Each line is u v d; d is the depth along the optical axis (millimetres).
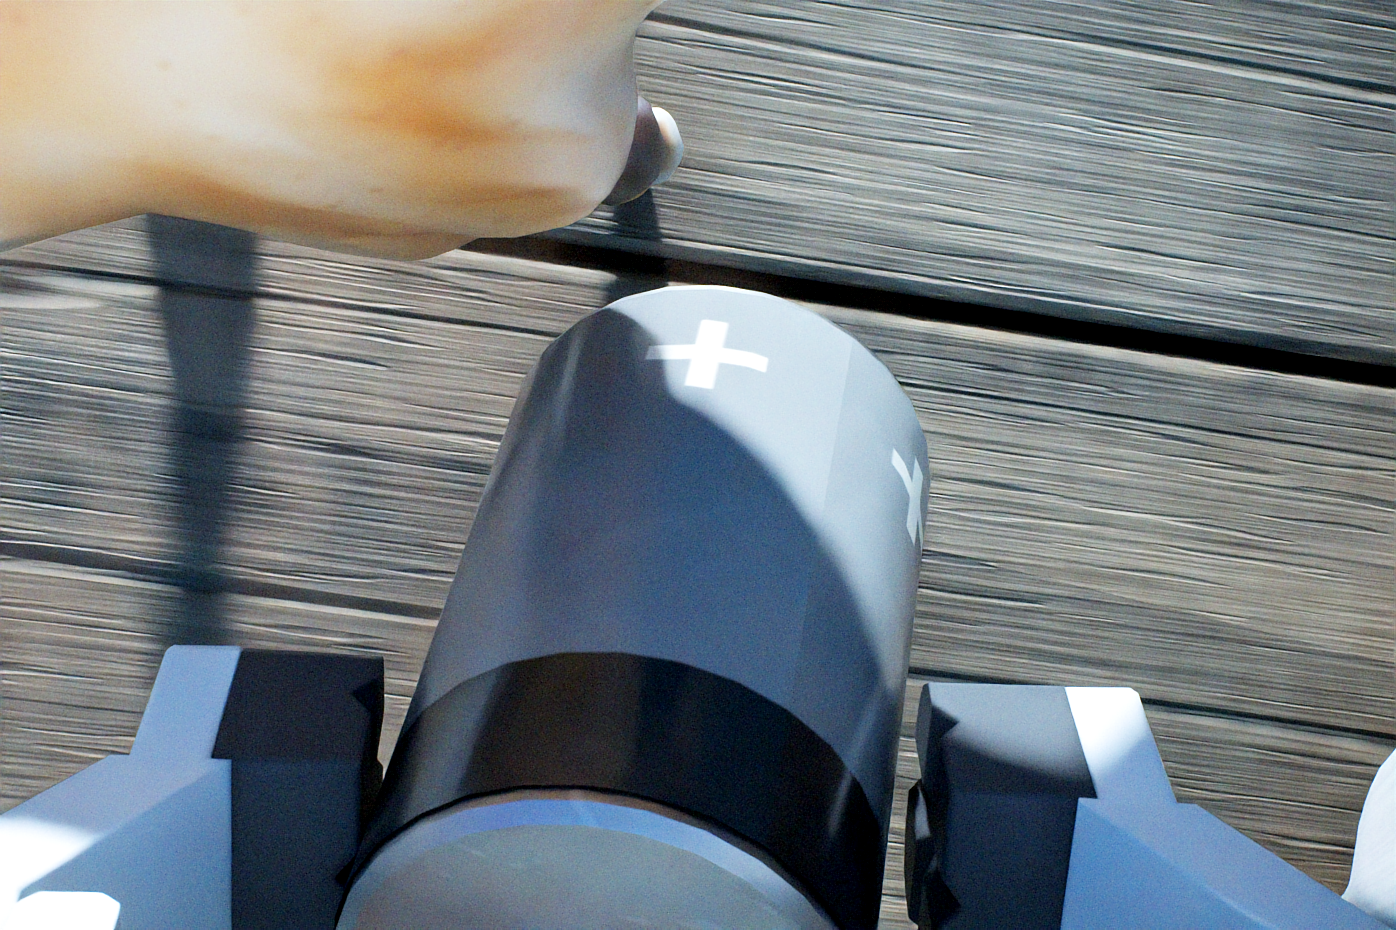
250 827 171
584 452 186
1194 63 289
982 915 174
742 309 198
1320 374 299
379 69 157
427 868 159
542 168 176
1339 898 160
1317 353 296
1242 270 292
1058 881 173
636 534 176
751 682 167
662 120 253
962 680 293
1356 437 297
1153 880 165
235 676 178
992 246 288
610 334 198
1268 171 292
